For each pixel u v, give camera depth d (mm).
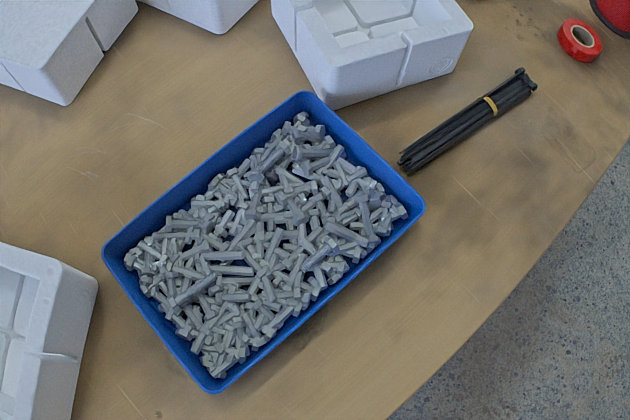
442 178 440
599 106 475
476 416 1190
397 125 455
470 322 400
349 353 391
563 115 468
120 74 470
